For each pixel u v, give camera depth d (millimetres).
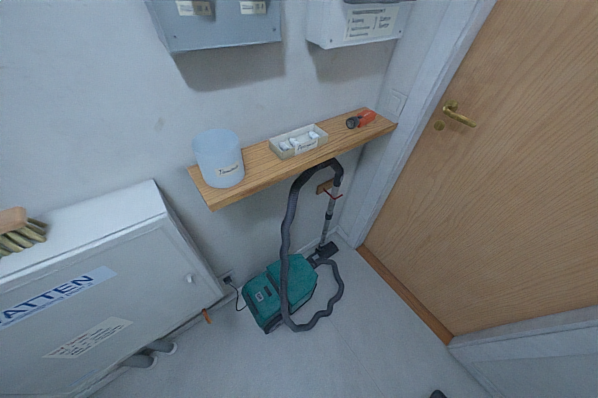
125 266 492
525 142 666
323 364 1130
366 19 525
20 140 372
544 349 802
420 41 705
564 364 786
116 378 1051
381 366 1143
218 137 537
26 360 501
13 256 395
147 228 462
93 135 419
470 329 1139
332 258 1531
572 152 606
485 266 928
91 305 508
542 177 670
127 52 376
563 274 736
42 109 363
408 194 1092
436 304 1258
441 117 819
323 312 1258
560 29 543
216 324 1214
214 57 455
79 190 464
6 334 431
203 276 716
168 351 1081
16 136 366
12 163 384
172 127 493
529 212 731
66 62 346
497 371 1025
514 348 891
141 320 663
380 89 882
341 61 667
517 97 640
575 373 771
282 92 611
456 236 975
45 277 402
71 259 408
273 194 898
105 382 1020
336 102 772
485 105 702
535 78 601
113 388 1030
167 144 510
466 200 873
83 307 498
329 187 1130
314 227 1397
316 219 1334
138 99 424
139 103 429
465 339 1127
